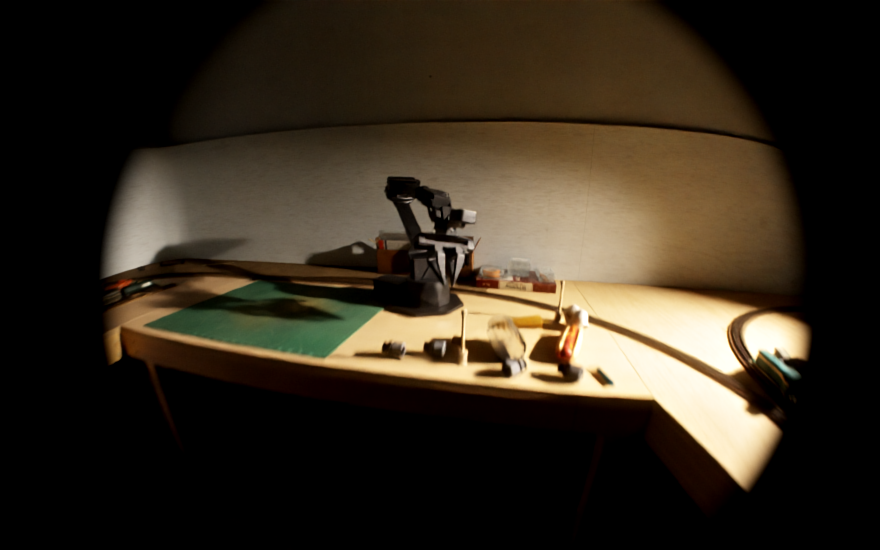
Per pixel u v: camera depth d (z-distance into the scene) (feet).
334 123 3.980
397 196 3.321
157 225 4.497
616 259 3.827
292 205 4.322
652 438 1.617
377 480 3.777
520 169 3.720
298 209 4.324
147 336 2.183
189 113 4.253
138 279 3.589
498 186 3.816
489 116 3.672
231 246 4.685
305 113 3.998
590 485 1.949
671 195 3.510
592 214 3.728
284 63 3.843
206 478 2.858
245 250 4.660
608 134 3.449
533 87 3.501
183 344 2.114
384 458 3.907
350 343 2.205
